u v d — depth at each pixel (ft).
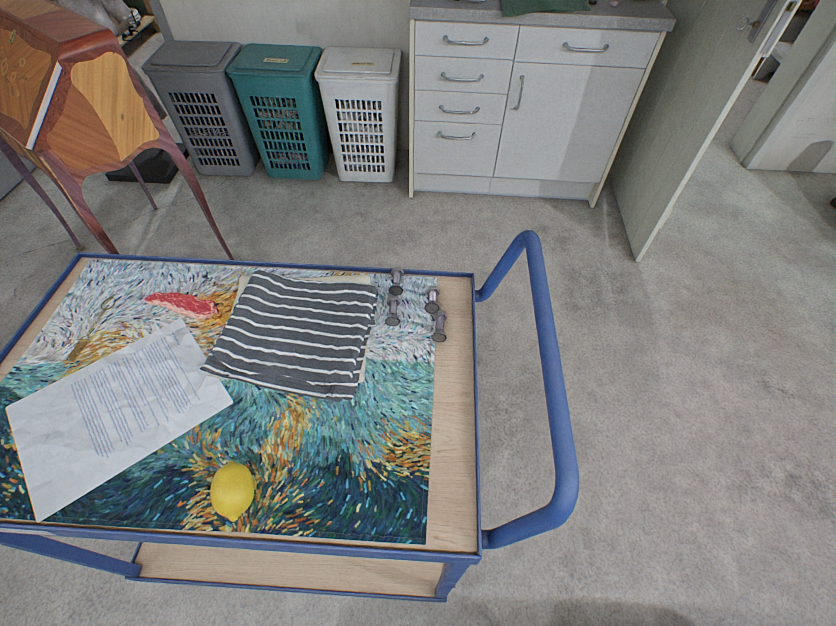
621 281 6.413
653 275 6.506
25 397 2.209
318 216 7.151
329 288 2.630
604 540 4.260
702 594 3.998
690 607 3.933
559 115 6.220
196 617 3.800
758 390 5.336
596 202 7.560
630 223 6.897
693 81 5.379
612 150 6.604
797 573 4.121
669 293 6.291
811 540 4.302
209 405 2.207
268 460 2.045
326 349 2.387
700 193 7.806
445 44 5.563
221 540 1.804
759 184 8.026
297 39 6.965
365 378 2.328
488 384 5.305
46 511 1.881
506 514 4.391
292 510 1.912
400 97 7.632
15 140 4.226
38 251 6.523
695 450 4.846
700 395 5.275
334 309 2.538
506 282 6.343
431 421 2.187
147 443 2.077
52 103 3.861
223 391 2.257
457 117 6.330
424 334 2.514
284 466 2.030
